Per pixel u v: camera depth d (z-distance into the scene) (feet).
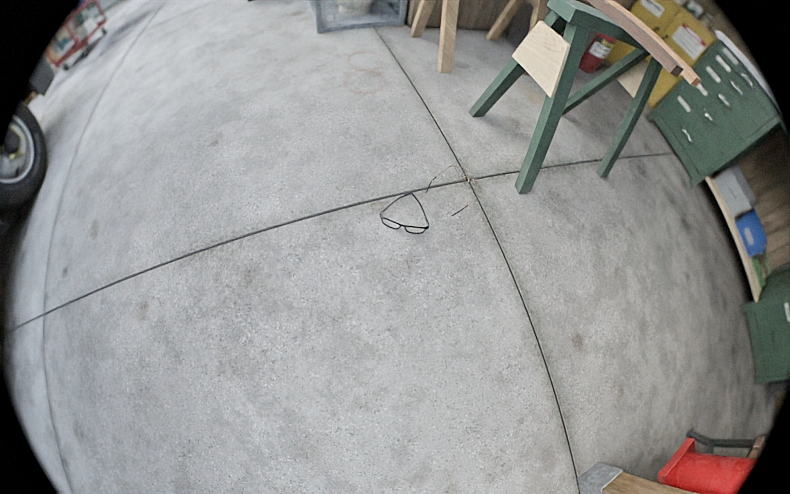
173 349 2.078
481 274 2.649
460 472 2.012
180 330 2.149
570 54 1.635
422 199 2.854
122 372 1.884
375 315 2.423
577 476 2.025
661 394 2.368
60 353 1.730
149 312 2.147
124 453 1.580
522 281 2.671
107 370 1.846
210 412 1.948
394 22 4.085
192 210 2.559
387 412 2.156
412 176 2.939
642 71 2.123
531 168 2.717
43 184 2.388
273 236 2.561
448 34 3.155
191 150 2.819
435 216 2.803
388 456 2.022
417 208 2.812
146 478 1.546
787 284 2.028
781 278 2.351
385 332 2.383
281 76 3.379
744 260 2.907
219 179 2.713
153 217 2.478
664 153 4.073
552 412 2.251
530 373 2.370
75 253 2.170
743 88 1.872
